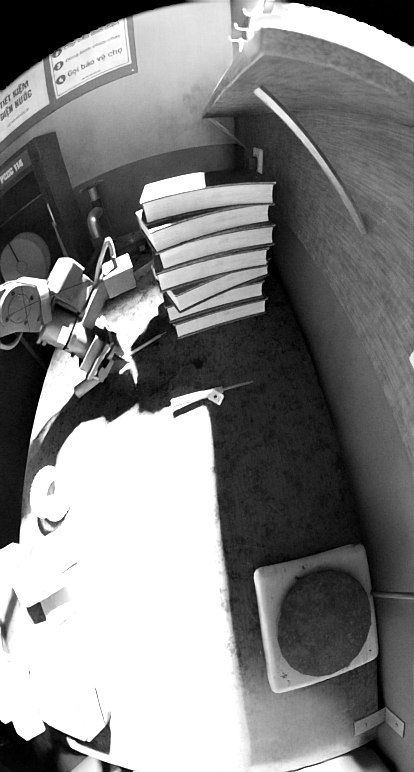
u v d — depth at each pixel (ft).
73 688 0.536
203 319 1.386
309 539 0.975
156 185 0.822
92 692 0.605
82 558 0.946
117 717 0.636
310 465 1.099
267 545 0.974
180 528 1.008
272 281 1.637
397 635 0.673
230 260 1.088
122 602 0.879
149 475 1.100
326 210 0.740
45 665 0.631
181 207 0.786
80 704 0.499
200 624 0.853
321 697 0.694
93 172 1.889
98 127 1.258
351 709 0.645
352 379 0.990
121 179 2.179
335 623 0.649
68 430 1.207
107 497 1.061
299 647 0.627
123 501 1.054
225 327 1.443
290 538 0.981
